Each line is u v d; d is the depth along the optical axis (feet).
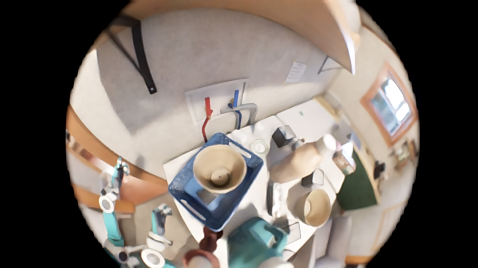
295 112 2.300
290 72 1.604
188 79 0.850
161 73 0.625
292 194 1.271
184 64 0.701
